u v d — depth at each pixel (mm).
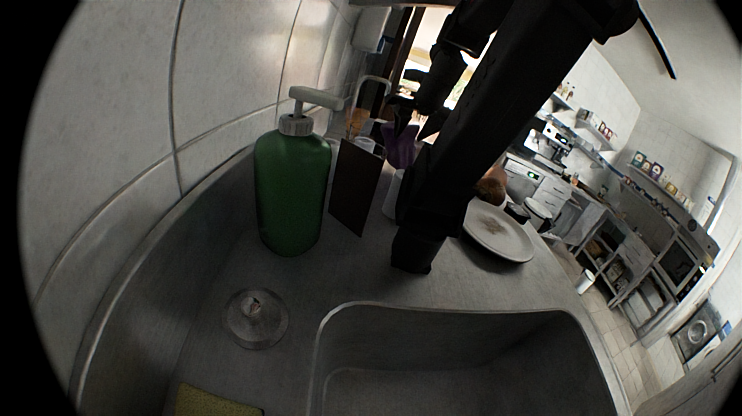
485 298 276
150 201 86
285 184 174
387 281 255
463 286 284
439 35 276
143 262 71
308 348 159
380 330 260
